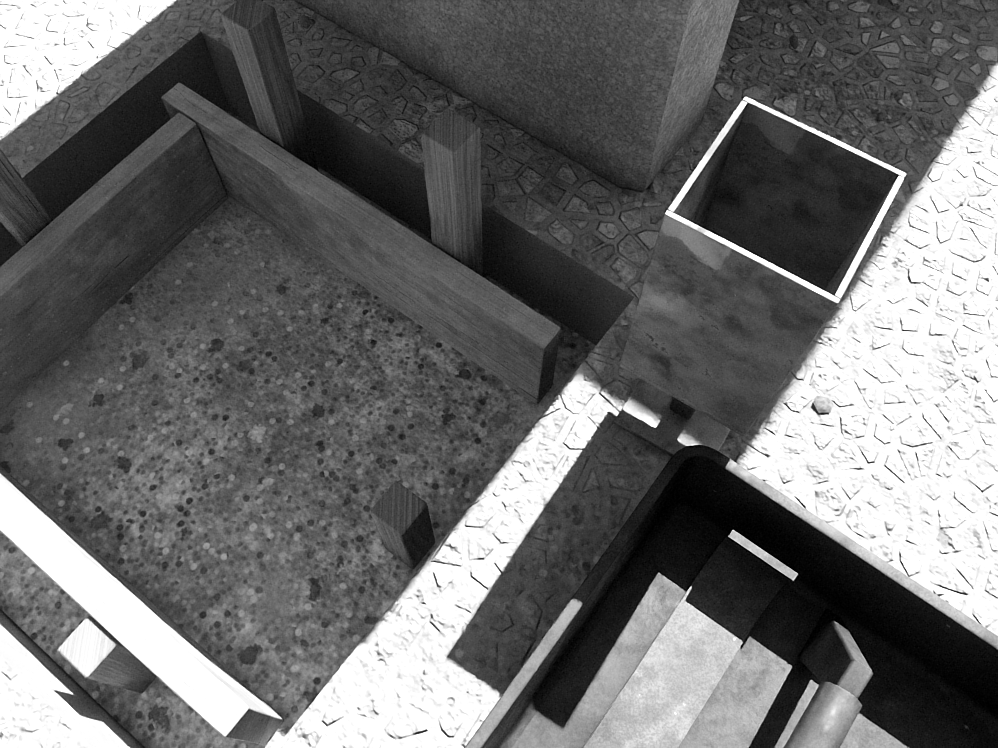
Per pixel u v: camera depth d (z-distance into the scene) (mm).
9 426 696
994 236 663
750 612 528
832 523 564
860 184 404
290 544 656
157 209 724
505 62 648
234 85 794
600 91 607
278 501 671
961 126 711
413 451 690
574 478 576
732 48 746
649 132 614
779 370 420
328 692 516
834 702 404
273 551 654
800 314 377
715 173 430
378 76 728
